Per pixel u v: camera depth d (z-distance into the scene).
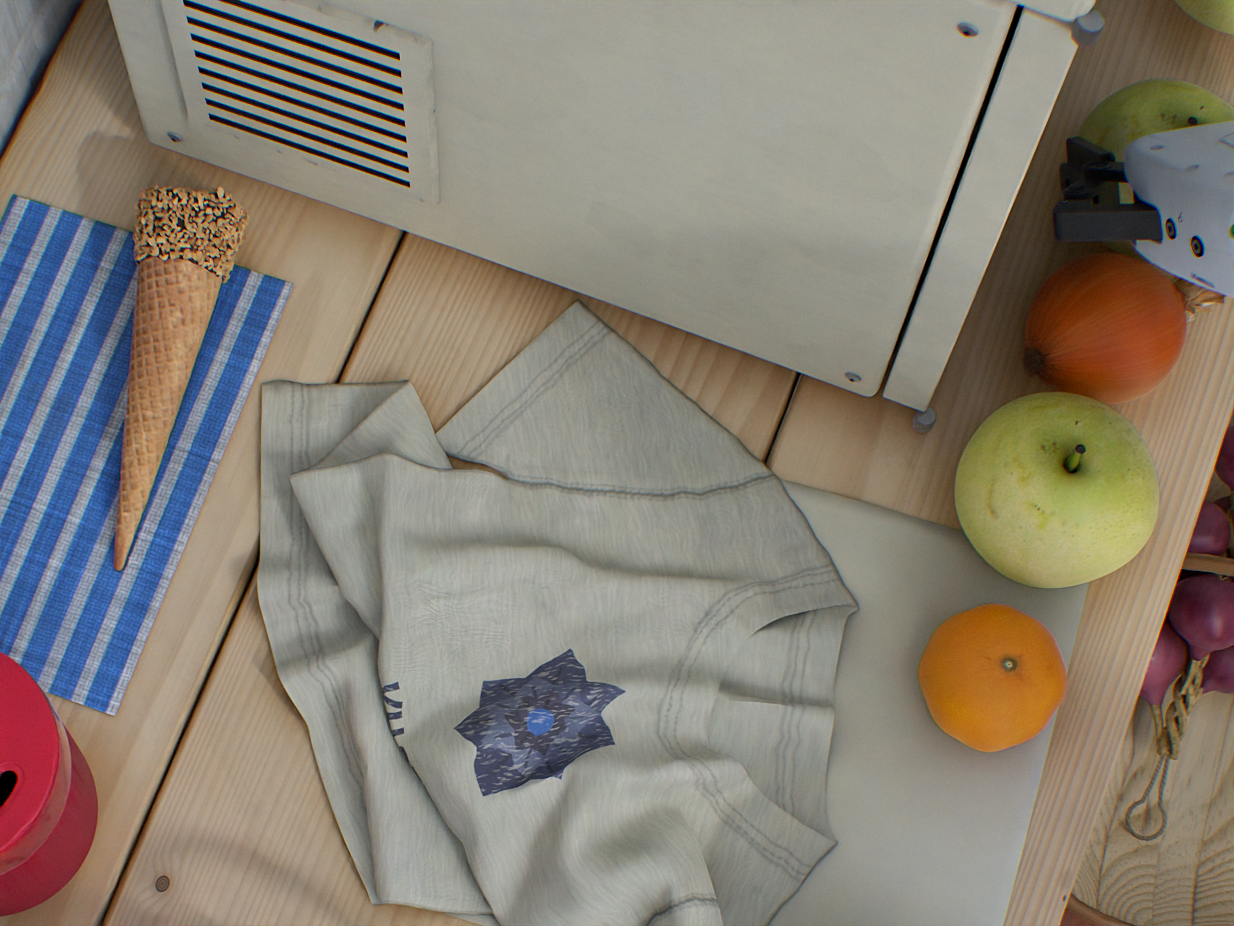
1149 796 1.970
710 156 0.969
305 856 1.096
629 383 1.142
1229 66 1.181
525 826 1.077
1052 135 1.173
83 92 1.179
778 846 1.086
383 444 1.126
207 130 1.119
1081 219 1.027
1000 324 1.151
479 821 1.071
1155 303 1.087
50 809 0.989
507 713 1.083
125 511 1.120
